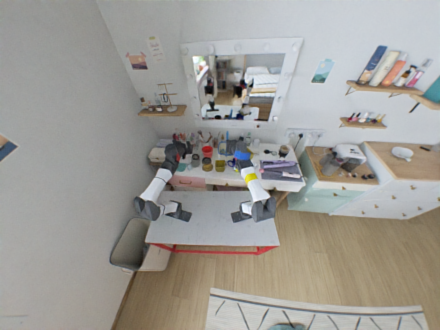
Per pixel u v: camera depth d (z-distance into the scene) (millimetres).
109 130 917
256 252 1224
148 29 802
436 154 961
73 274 708
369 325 876
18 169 492
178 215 893
